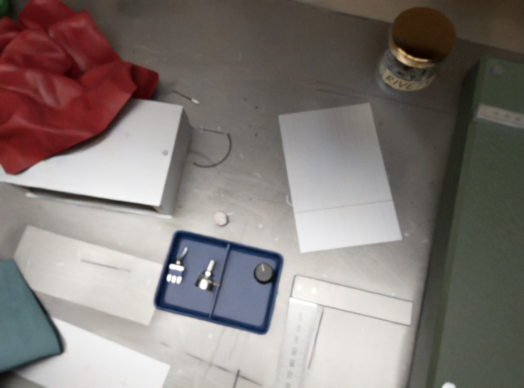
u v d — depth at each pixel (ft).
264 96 1.622
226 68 1.659
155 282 1.427
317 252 1.448
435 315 1.257
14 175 1.350
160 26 1.717
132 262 1.447
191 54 1.679
